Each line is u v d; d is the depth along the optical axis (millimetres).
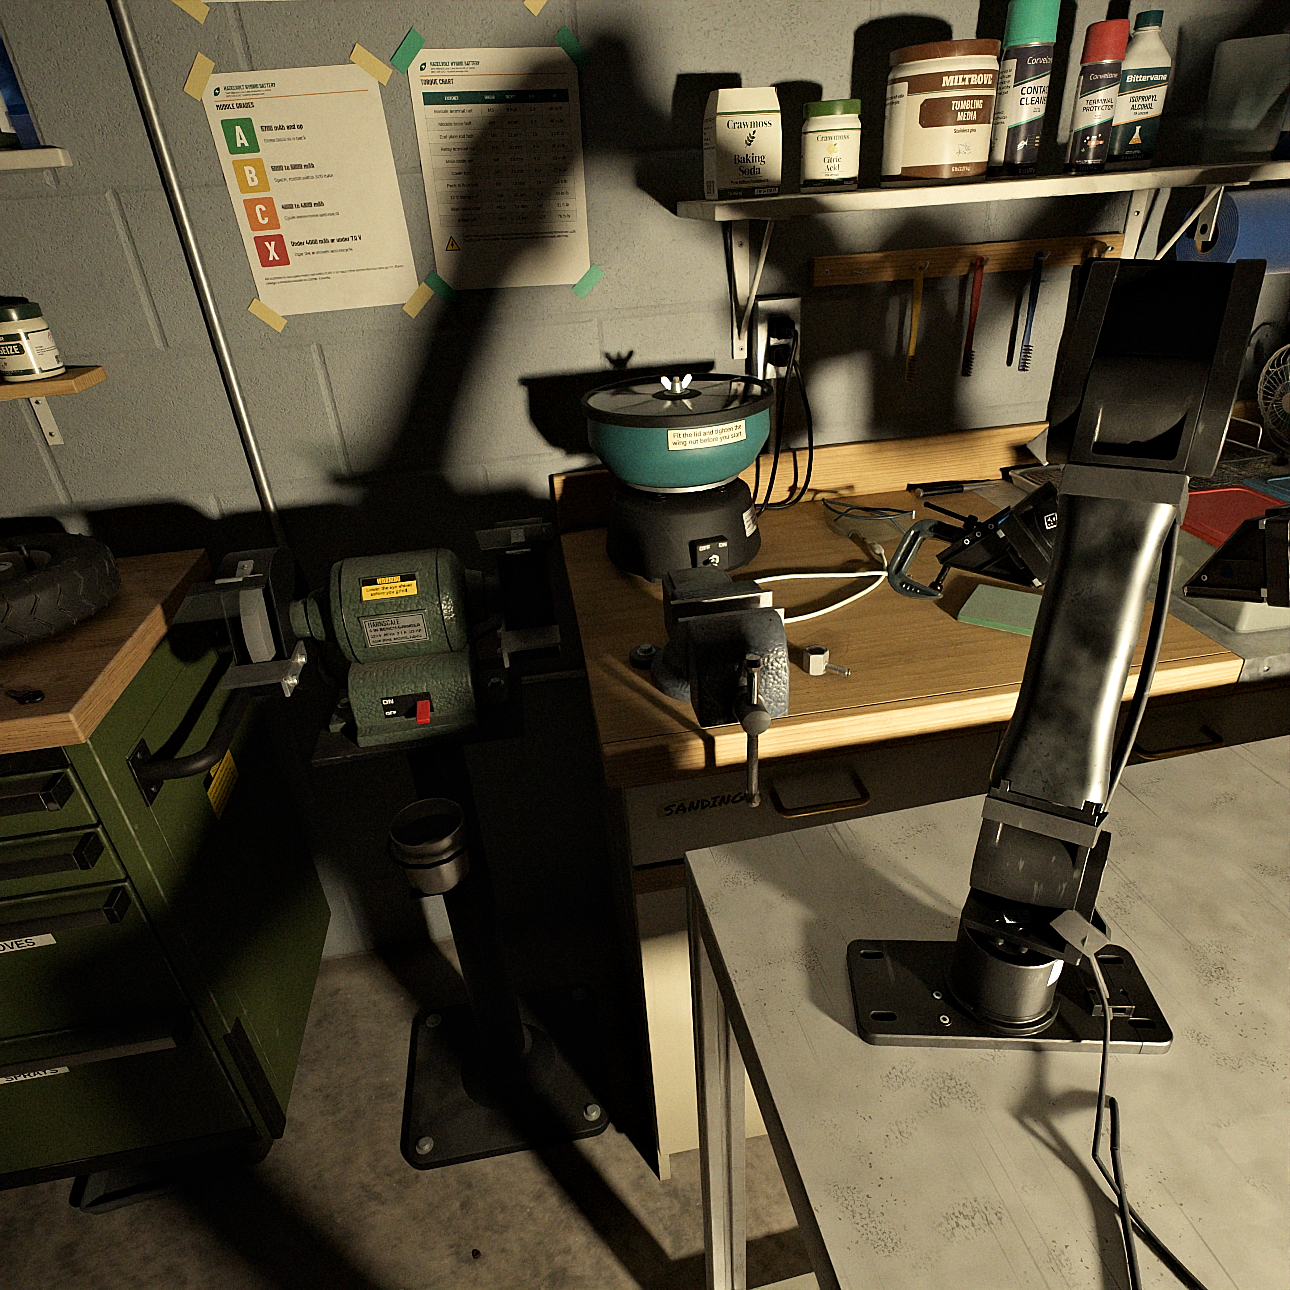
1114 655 459
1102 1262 409
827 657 912
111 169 1046
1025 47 1048
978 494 1382
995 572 820
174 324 1141
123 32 972
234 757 1276
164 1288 1228
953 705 854
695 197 1171
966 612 1003
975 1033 509
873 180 1198
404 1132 1412
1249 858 634
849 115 1028
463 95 1068
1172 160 1253
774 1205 1277
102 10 973
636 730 843
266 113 1044
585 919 1800
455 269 1163
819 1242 428
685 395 1098
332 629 973
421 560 990
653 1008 1083
